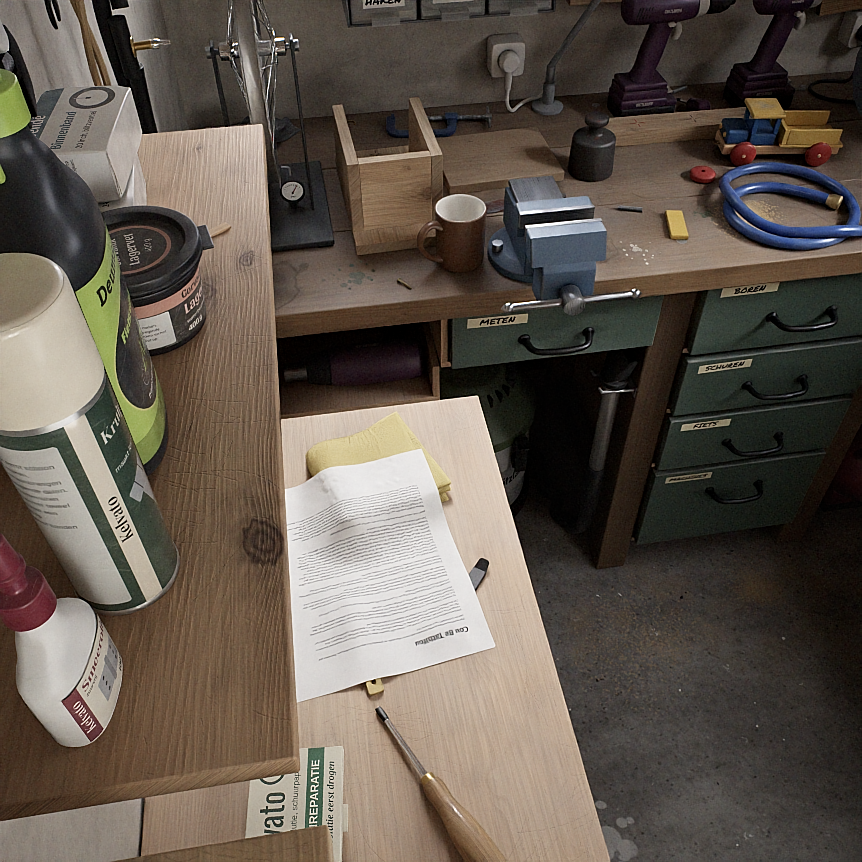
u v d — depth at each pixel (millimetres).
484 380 1816
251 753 404
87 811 649
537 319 1391
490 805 784
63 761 402
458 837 742
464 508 1020
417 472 1029
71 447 366
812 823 1626
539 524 2118
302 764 785
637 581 2001
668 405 1647
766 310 1460
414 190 1357
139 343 490
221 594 464
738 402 1625
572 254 1187
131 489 409
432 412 1131
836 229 1352
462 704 851
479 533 995
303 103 1681
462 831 743
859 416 1755
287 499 1032
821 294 1453
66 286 338
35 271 341
